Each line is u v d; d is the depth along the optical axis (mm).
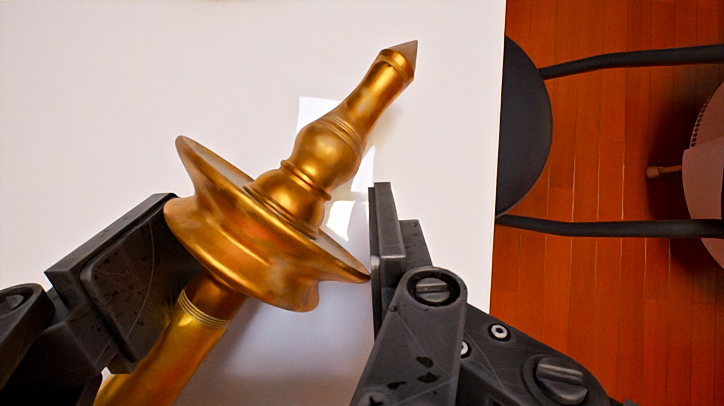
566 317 872
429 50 146
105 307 67
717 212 667
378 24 144
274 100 139
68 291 63
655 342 890
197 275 92
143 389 85
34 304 57
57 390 62
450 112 145
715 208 670
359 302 137
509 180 412
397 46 102
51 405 62
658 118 927
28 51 131
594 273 886
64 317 61
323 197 97
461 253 142
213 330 91
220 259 72
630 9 939
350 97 100
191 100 136
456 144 144
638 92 926
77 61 133
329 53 142
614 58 383
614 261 893
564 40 916
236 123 137
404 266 60
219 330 93
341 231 138
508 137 411
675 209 917
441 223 142
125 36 135
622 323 885
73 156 131
